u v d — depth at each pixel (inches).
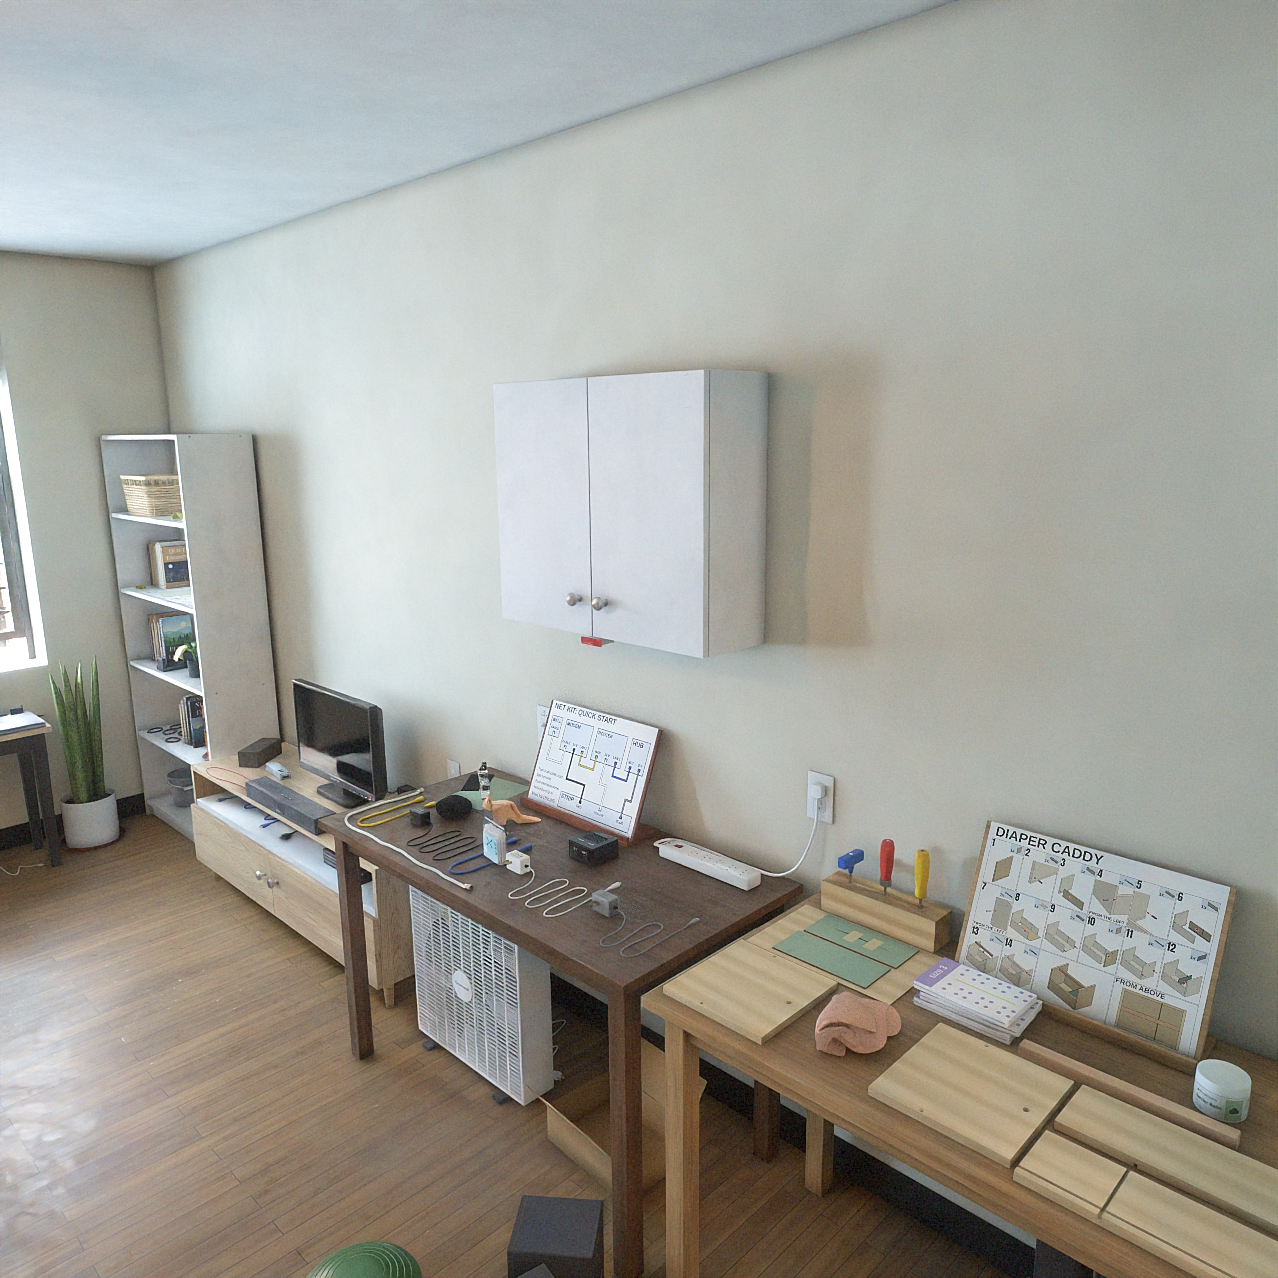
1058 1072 63.86
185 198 124.91
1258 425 60.78
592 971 77.11
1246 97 58.58
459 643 125.87
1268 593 61.83
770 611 89.79
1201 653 65.08
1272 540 61.23
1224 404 61.89
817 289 81.07
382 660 140.17
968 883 79.94
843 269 79.11
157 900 151.75
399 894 119.72
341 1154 97.86
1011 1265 82.65
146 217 135.54
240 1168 96.14
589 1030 117.62
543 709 115.44
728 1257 85.17
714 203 86.99
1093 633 69.80
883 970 75.82
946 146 71.68
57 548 170.42
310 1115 103.50
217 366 162.81
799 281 82.16
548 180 101.19
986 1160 56.51
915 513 78.05
